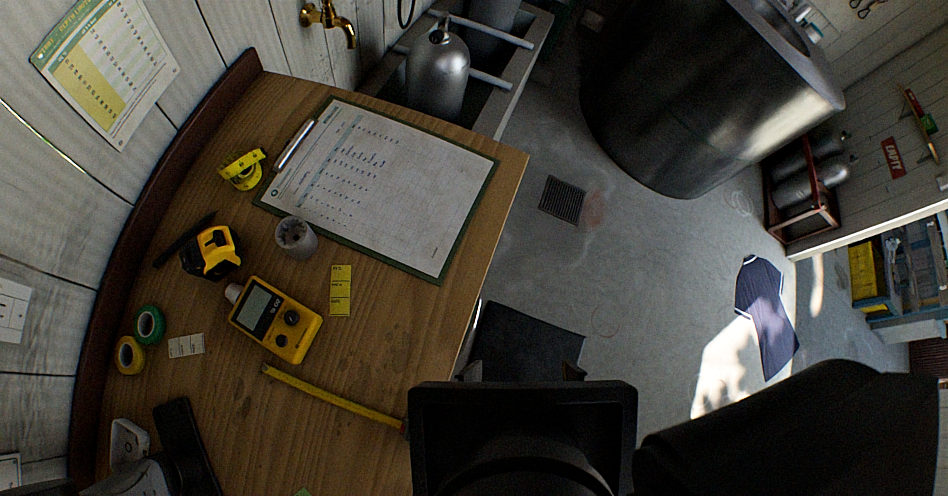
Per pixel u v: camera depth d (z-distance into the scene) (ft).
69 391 0.683
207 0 0.770
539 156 5.094
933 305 5.231
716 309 5.540
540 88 5.403
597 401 0.453
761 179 6.835
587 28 5.827
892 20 2.635
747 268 5.971
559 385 0.478
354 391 1.322
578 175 5.221
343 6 1.822
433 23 3.184
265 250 1.308
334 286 1.369
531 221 4.839
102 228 0.798
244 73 1.282
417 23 3.129
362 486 1.251
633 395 0.452
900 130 3.553
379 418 1.311
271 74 1.434
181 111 1.031
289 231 1.272
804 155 5.728
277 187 1.353
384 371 1.372
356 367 1.342
